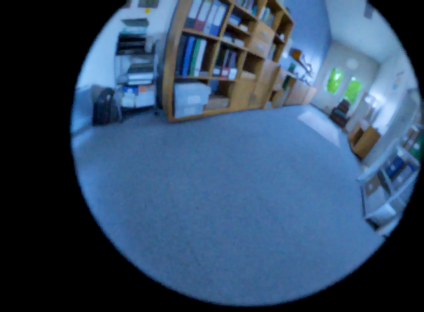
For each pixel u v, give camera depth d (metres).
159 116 0.969
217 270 0.255
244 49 1.056
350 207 0.722
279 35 1.273
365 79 3.345
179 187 0.549
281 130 1.597
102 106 0.458
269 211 0.605
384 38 1.118
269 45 1.207
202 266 0.252
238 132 1.212
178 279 0.151
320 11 1.795
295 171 0.986
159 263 0.178
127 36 0.365
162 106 1.065
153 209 0.379
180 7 0.470
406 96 0.768
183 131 0.938
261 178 0.814
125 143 0.570
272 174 0.879
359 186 1.044
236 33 1.042
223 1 0.573
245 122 1.441
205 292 0.136
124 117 0.740
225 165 0.811
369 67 3.002
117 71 0.618
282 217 0.585
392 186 0.453
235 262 0.311
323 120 3.420
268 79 1.650
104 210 0.191
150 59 0.858
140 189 0.418
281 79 1.843
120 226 0.201
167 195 0.478
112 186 0.316
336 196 0.826
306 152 1.331
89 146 0.333
